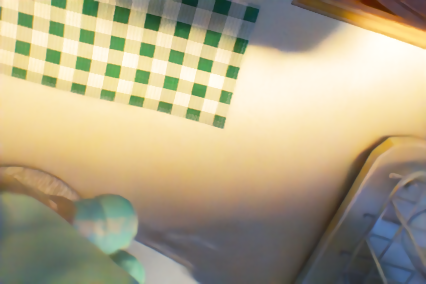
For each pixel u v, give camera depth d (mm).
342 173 457
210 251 504
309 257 497
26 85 429
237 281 520
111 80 420
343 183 462
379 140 440
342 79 416
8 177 57
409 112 427
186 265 513
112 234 95
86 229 91
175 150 453
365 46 402
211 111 430
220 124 435
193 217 486
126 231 97
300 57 409
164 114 437
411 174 421
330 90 421
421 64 408
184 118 438
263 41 404
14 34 405
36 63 415
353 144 443
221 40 401
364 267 499
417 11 718
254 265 510
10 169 456
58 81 422
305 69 413
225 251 503
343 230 479
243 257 506
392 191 433
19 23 401
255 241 496
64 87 424
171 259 510
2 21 400
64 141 453
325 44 403
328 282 510
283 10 392
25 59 414
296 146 446
